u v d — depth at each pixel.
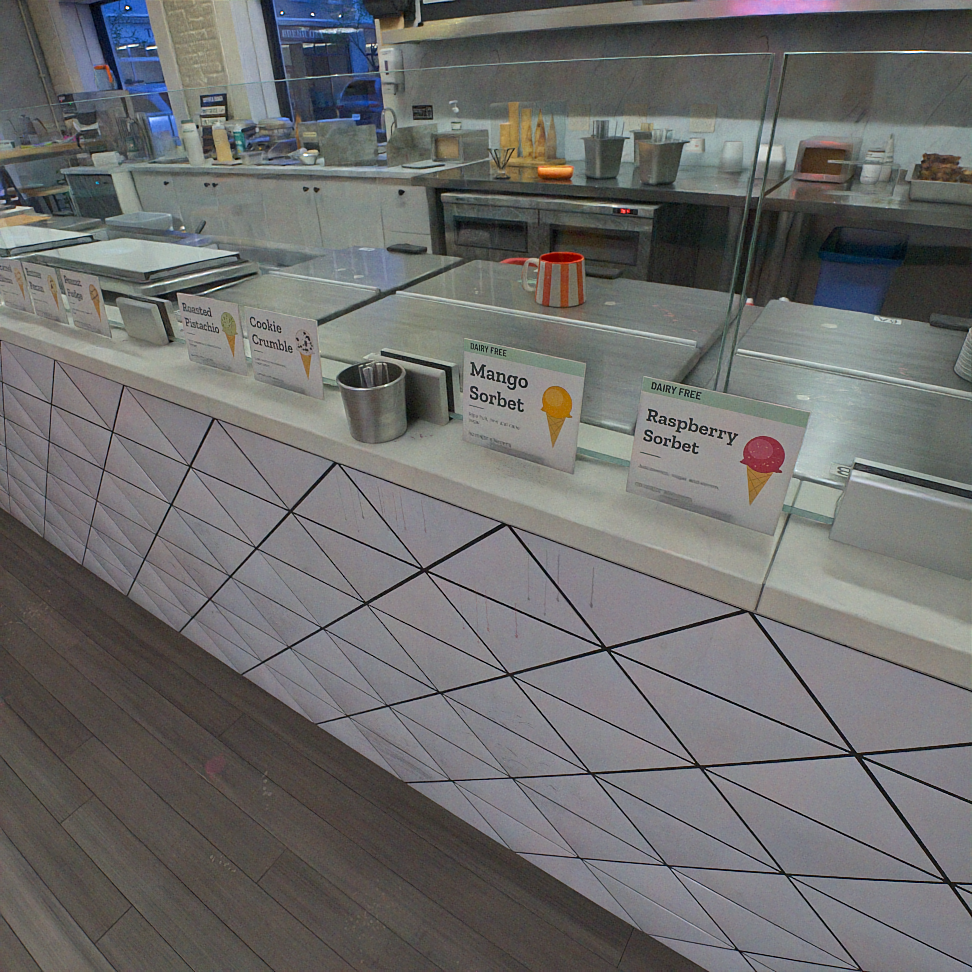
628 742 0.758
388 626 0.948
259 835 1.230
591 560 0.636
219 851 1.205
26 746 1.412
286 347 0.819
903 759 0.541
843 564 0.519
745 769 0.664
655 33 2.571
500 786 1.014
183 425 0.998
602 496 0.617
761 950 0.832
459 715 0.969
